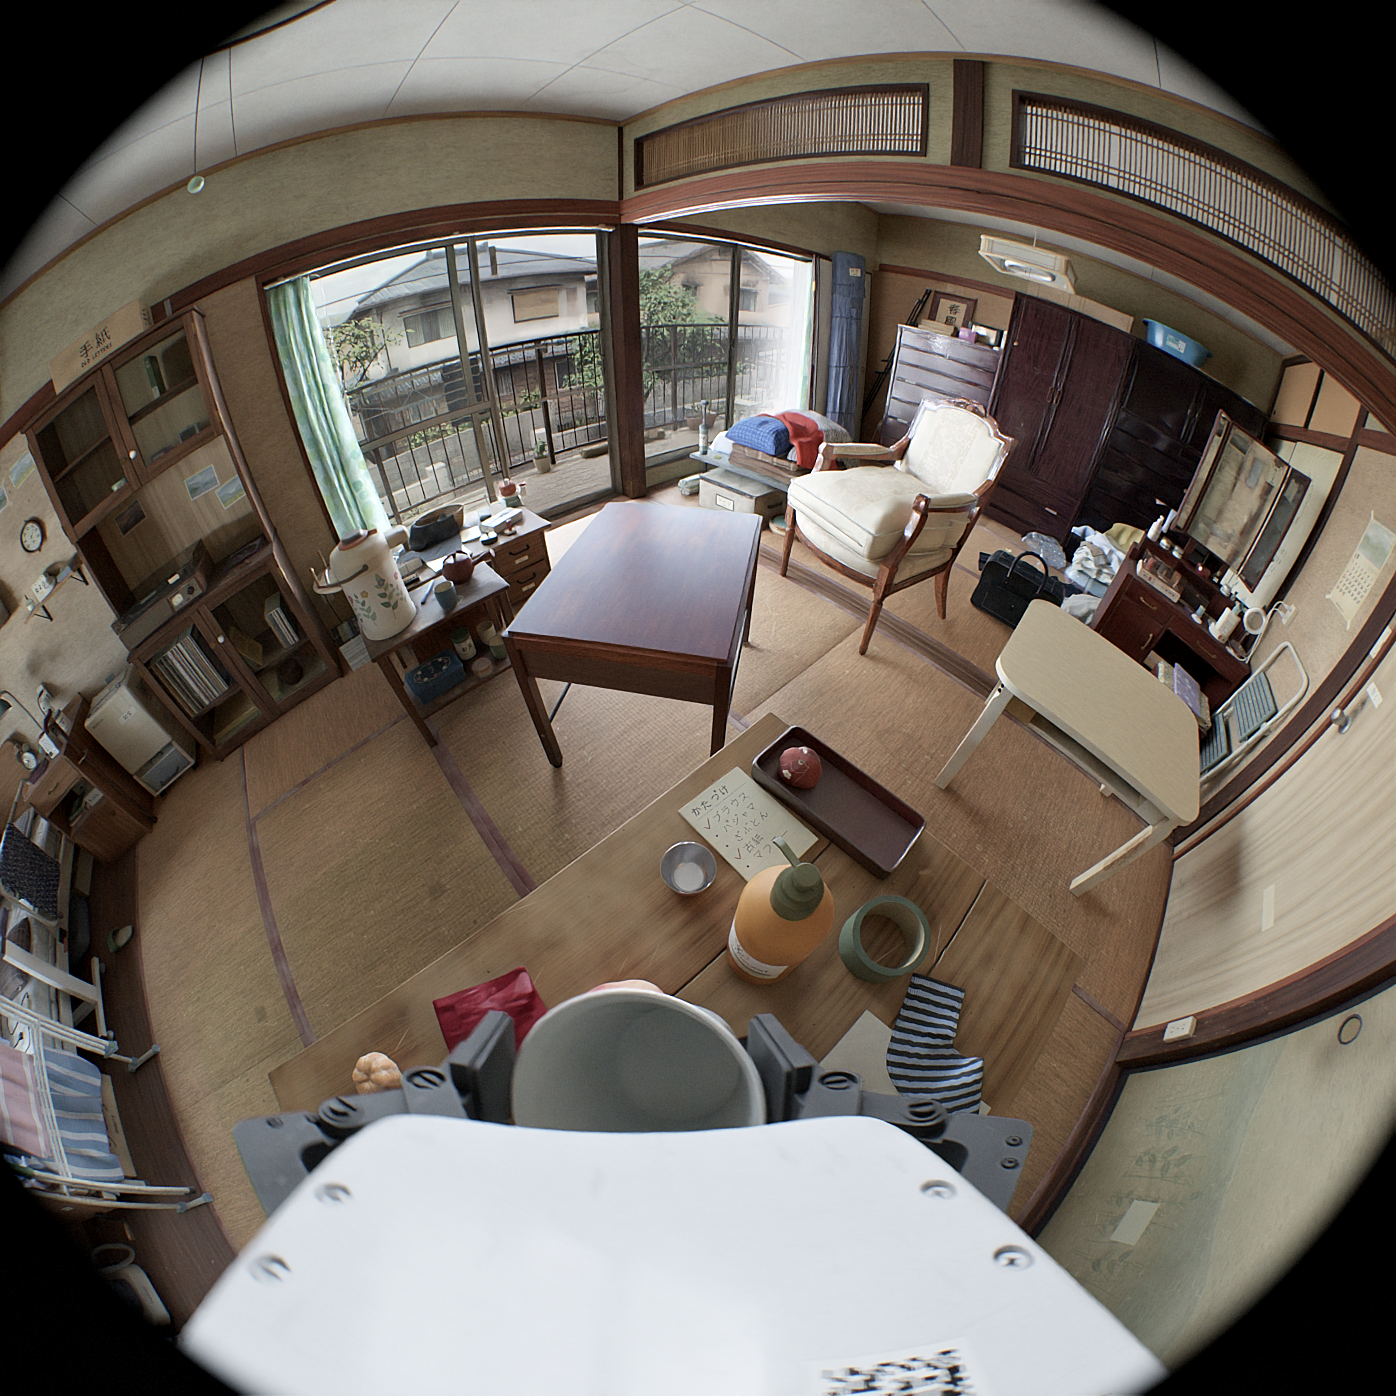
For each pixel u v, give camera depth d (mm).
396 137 541
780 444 2105
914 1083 344
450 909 1116
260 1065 680
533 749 1491
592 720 1577
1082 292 1582
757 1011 415
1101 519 2240
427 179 795
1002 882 1161
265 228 515
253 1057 688
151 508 842
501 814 1326
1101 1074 700
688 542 1287
